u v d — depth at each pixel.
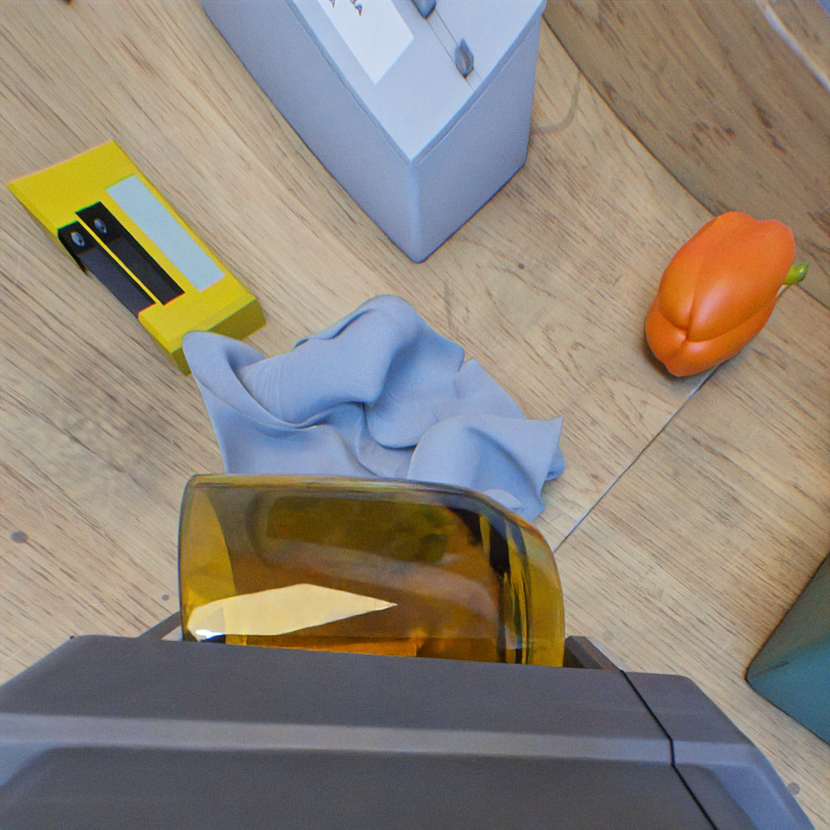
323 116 0.421
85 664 0.076
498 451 0.382
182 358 0.399
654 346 0.424
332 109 0.411
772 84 0.427
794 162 0.438
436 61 0.398
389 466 0.397
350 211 0.449
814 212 0.446
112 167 0.406
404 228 0.428
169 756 0.066
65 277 0.413
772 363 0.465
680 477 0.438
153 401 0.404
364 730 0.071
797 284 0.478
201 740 0.067
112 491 0.389
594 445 0.435
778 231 0.393
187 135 0.441
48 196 0.397
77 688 0.071
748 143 0.446
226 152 0.443
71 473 0.389
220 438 0.357
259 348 0.420
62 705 0.067
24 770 0.062
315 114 0.426
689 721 0.085
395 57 0.395
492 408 0.391
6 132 0.425
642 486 0.433
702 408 0.451
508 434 0.353
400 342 0.365
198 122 0.444
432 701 0.080
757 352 0.466
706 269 0.388
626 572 0.418
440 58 0.399
